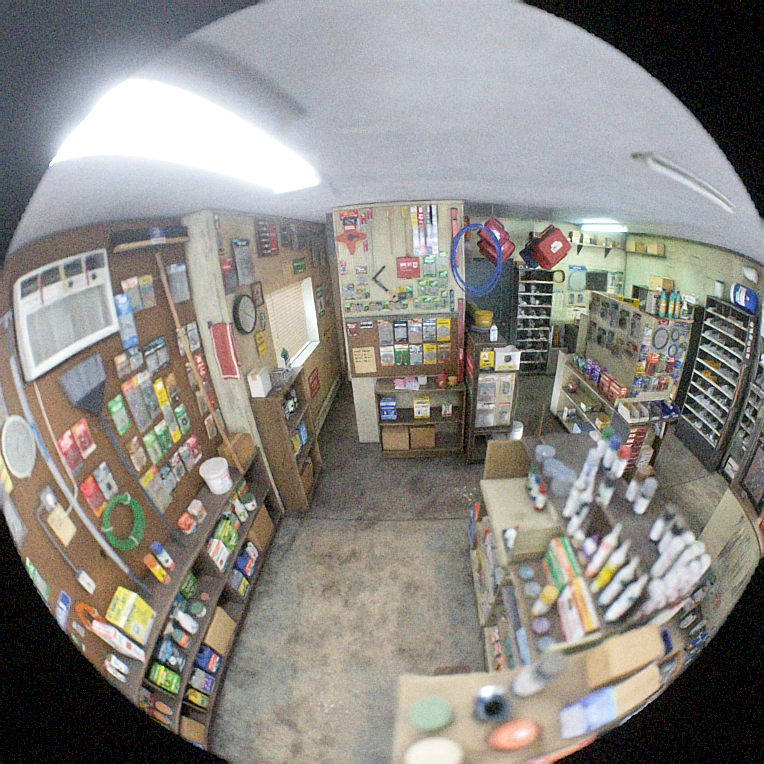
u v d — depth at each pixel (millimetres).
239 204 1898
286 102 564
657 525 985
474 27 270
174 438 1815
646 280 4263
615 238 4618
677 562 755
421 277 3143
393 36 327
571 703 489
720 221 1116
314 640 1806
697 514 2181
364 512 2999
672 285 3557
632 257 4543
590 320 3622
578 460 1618
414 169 1528
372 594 2176
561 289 5135
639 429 2492
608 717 278
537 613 1067
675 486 2645
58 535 752
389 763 884
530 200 2554
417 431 3612
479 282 5240
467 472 3432
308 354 4109
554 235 3063
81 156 331
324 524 2870
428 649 1726
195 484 1995
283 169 709
